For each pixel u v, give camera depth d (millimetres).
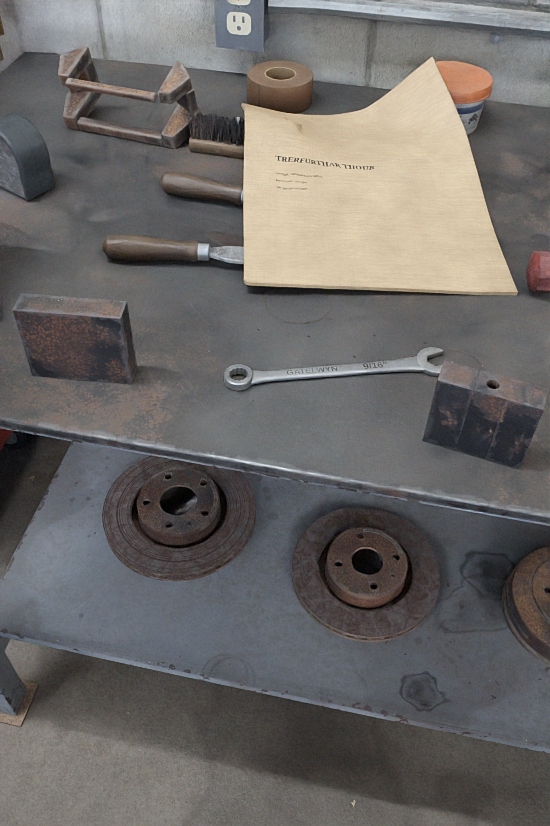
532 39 1000
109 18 1098
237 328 705
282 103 990
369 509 1375
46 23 1122
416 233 797
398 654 1205
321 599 1248
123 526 1336
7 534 1603
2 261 770
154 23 1090
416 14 987
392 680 1175
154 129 970
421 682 1174
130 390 647
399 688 1167
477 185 853
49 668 1402
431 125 916
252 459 596
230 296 737
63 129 967
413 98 938
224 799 1253
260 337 696
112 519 1346
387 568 1263
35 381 652
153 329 702
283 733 1329
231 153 916
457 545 1348
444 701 1153
